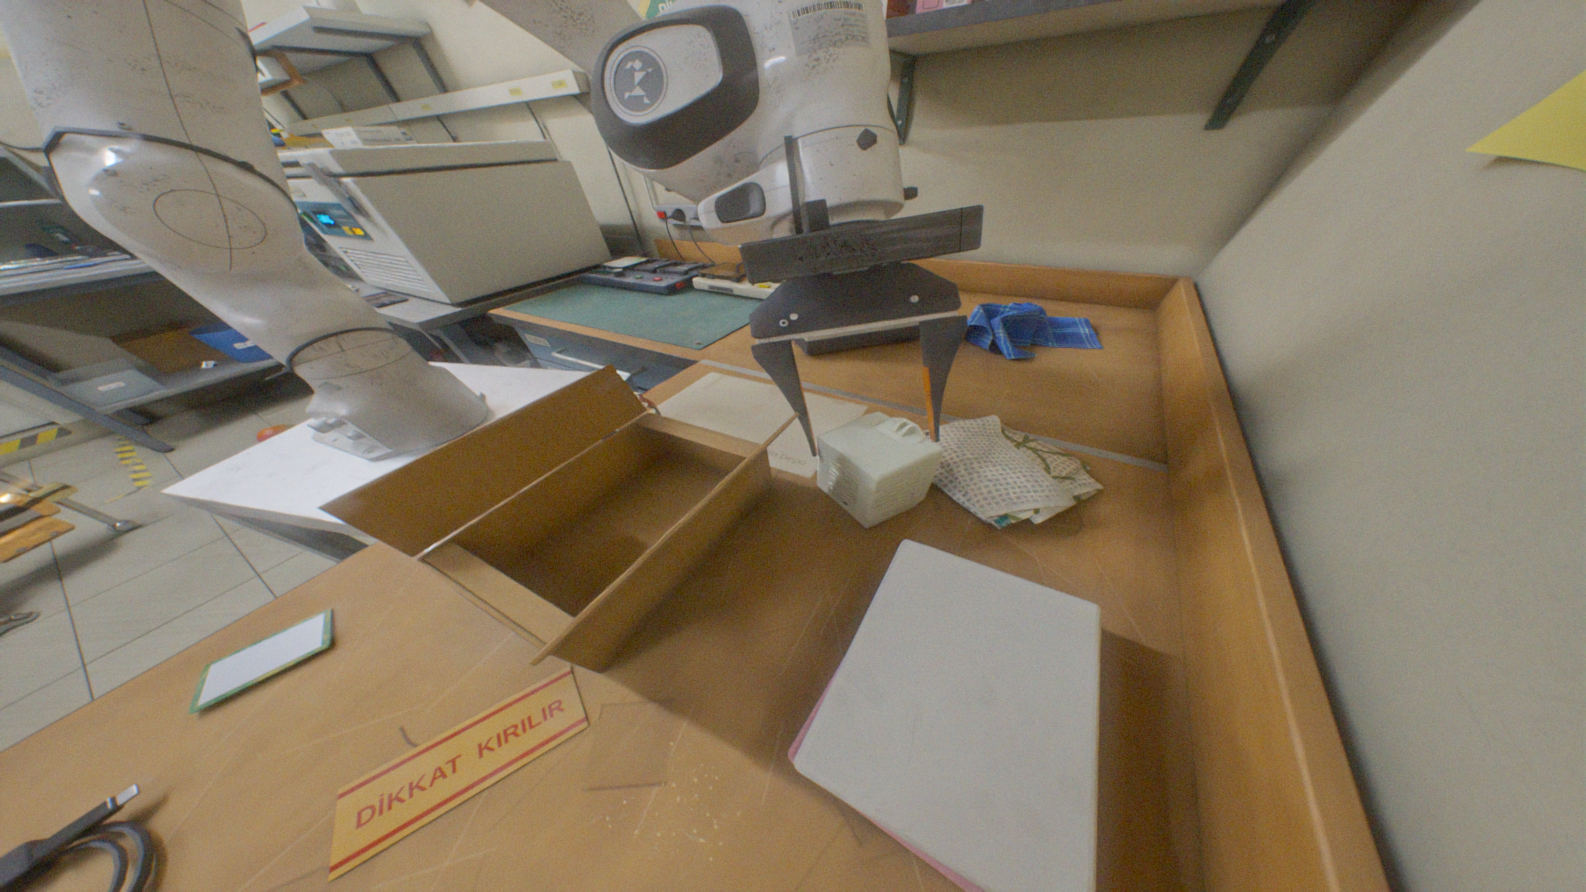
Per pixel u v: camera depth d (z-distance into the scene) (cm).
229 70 31.9
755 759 21.8
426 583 31.9
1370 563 20.2
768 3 20.2
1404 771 15.5
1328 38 45.3
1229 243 59.7
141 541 135.1
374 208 73.0
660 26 20.6
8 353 163.0
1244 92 50.3
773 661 25.9
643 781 21.3
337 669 26.8
